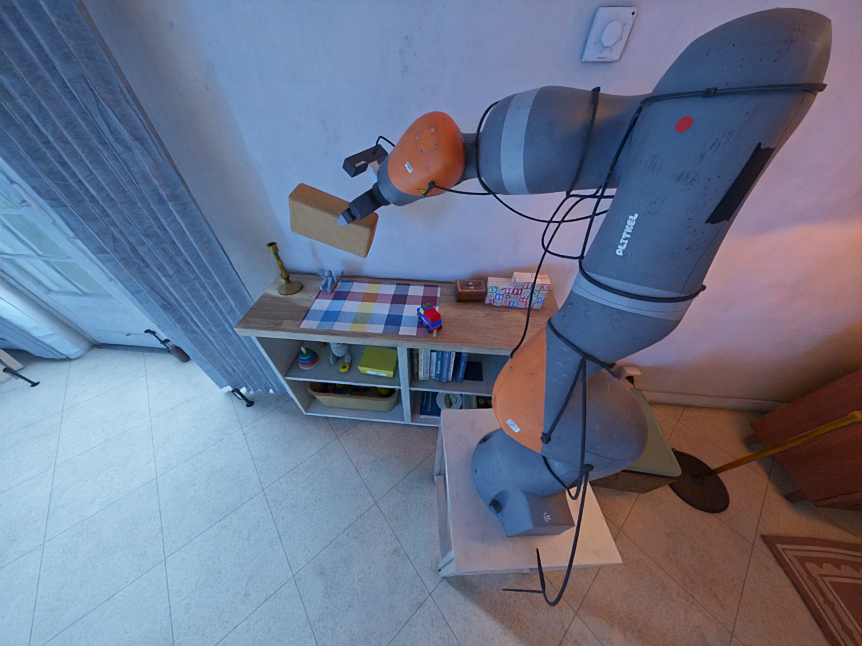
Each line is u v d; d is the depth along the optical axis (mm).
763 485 1321
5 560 1105
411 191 530
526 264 1056
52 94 678
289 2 623
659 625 990
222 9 641
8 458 1386
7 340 1828
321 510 1235
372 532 1179
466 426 805
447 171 469
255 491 1288
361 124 779
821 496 1141
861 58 604
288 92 742
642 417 393
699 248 278
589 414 378
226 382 1551
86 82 655
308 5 624
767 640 966
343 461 1387
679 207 262
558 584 1065
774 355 1282
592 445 377
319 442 1455
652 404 1631
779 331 1176
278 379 1549
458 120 751
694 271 294
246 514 1222
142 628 976
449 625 986
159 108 797
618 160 356
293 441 1458
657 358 1373
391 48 662
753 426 1400
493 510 646
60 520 1202
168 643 951
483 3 598
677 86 238
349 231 727
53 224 1219
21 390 1670
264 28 657
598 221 912
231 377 1567
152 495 1273
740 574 1090
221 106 779
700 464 1366
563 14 598
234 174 913
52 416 1550
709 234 269
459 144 454
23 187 1114
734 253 948
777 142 224
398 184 530
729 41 215
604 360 356
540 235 966
